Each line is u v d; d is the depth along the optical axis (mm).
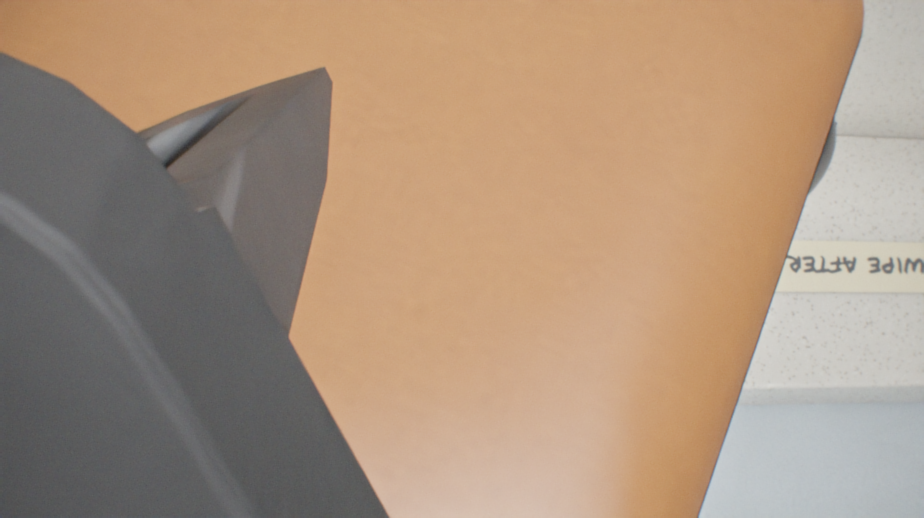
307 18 122
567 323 114
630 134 120
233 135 95
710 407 119
